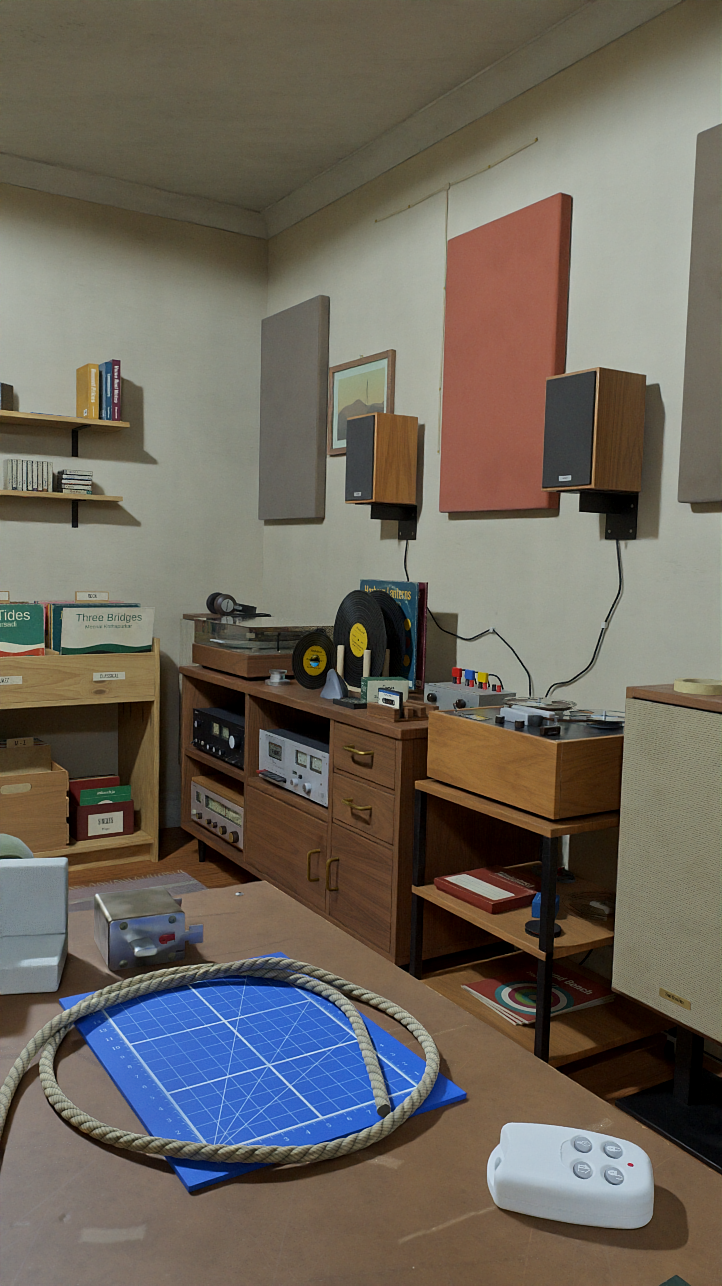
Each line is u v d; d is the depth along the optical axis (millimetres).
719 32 2143
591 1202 356
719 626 2181
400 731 2317
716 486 2124
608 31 2398
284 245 3861
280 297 3900
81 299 3605
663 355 2294
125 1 2413
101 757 3795
